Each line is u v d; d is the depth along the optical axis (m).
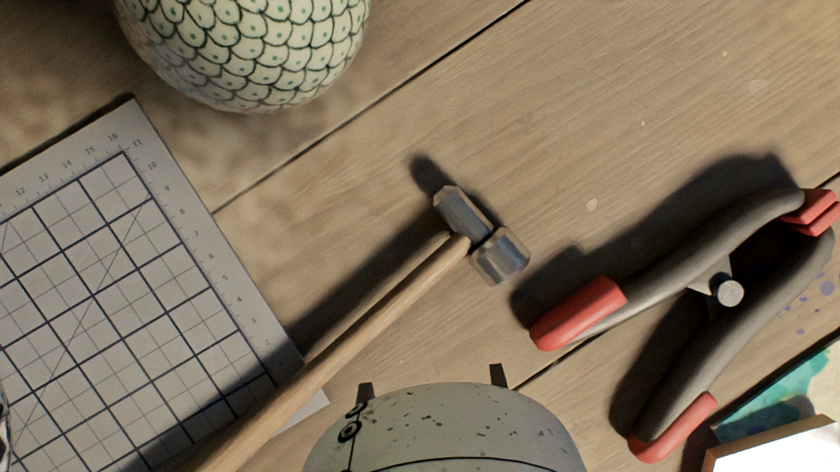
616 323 0.269
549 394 0.294
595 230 0.286
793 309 0.296
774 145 0.287
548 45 0.276
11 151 0.267
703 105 0.283
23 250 0.268
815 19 0.281
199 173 0.273
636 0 0.276
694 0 0.277
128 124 0.265
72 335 0.273
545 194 0.283
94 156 0.266
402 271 0.283
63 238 0.269
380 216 0.280
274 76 0.198
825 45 0.283
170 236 0.271
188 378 0.279
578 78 0.278
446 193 0.260
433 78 0.274
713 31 0.279
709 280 0.271
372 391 0.176
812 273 0.270
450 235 0.282
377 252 0.281
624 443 0.299
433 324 0.287
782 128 0.286
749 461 0.286
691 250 0.268
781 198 0.265
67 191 0.267
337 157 0.276
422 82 0.274
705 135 0.284
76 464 0.280
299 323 0.283
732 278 0.293
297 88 0.210
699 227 0.282
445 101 0.276
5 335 0.272
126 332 0.275
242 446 0.264
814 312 0.297
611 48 0.277
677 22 0.278
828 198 0.264
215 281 0.274
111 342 0.275
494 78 0.276
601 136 0.282
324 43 0.200
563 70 0.277
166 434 0.281
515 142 0.280
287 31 0.184
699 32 0.279
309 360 0.285
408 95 0.274
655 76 0.280
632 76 0.279
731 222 0.266
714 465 0.288
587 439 0.297
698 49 0.280
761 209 0.265
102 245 0.270
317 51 0.200
